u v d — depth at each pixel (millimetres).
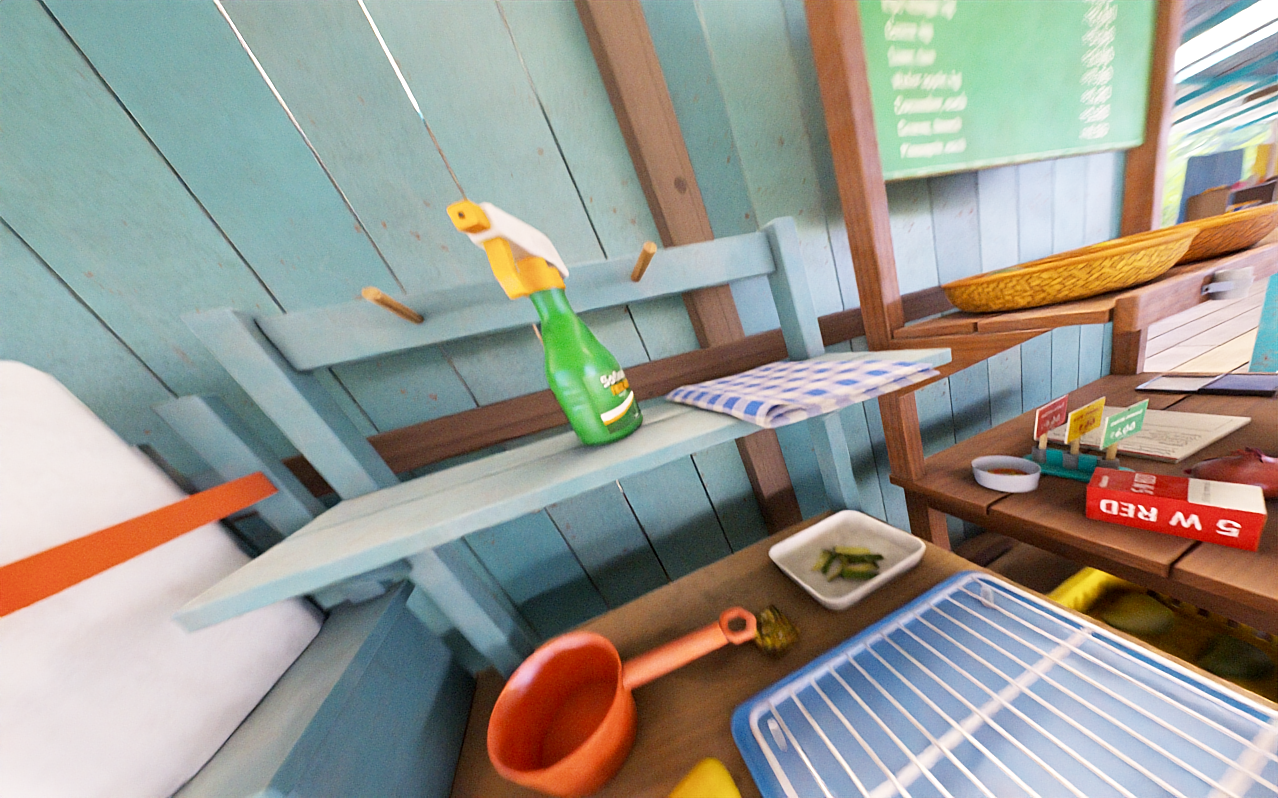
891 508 849
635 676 307
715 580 481
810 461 722
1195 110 4173
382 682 298
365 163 390
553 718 345
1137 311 280
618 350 534
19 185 314
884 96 420
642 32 417
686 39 474
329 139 376
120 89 322
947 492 523
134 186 337
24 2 295
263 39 345
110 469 234
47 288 332
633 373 503
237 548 284
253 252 374
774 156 553
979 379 858
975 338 384
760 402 229
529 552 554
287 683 260
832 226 618
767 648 351
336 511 270
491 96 415
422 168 408
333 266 399
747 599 436
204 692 222
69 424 226
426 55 388
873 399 746
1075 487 467
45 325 336
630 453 233
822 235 615
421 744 302
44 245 326
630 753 302
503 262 213
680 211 478
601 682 370
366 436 446
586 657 366
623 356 538
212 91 341
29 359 337
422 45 385
